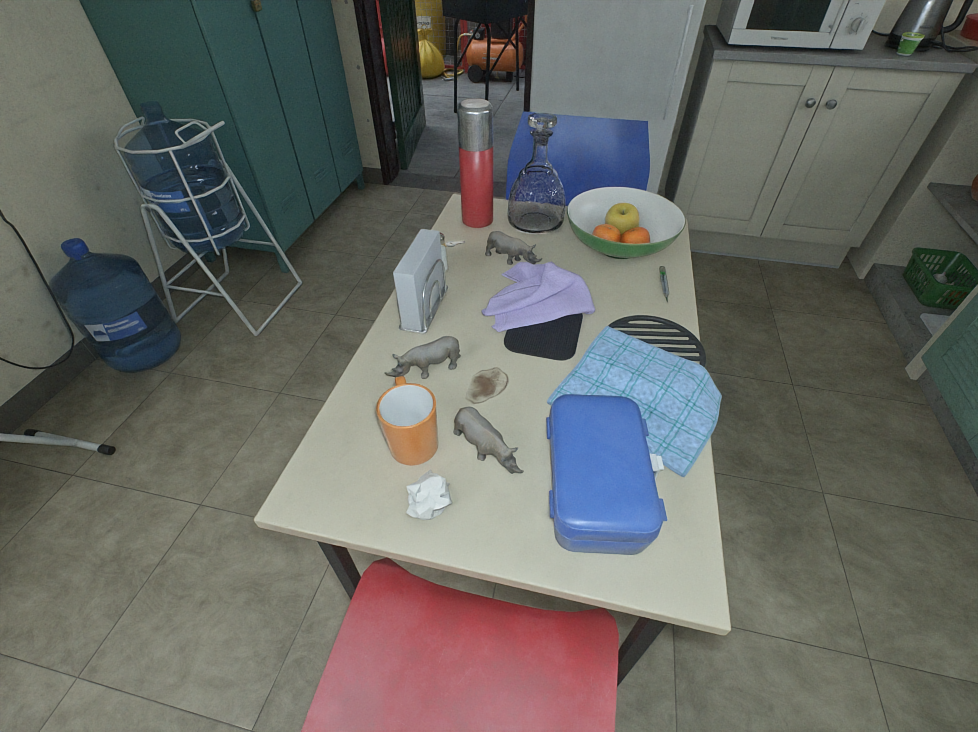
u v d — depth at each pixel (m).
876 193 2.015
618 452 0.623
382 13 2.520
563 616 0.834
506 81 4.420
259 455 1.590
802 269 2.331
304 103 2.207
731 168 2.080
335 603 1.267
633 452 0.623
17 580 1.309
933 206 1.995
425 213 2.720
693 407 0.764
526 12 3.427
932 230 2.059
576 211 1.099
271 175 2.063
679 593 0.573
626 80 1.740
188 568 1.331
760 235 2.253
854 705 1.110
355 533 0.626
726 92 1.893
